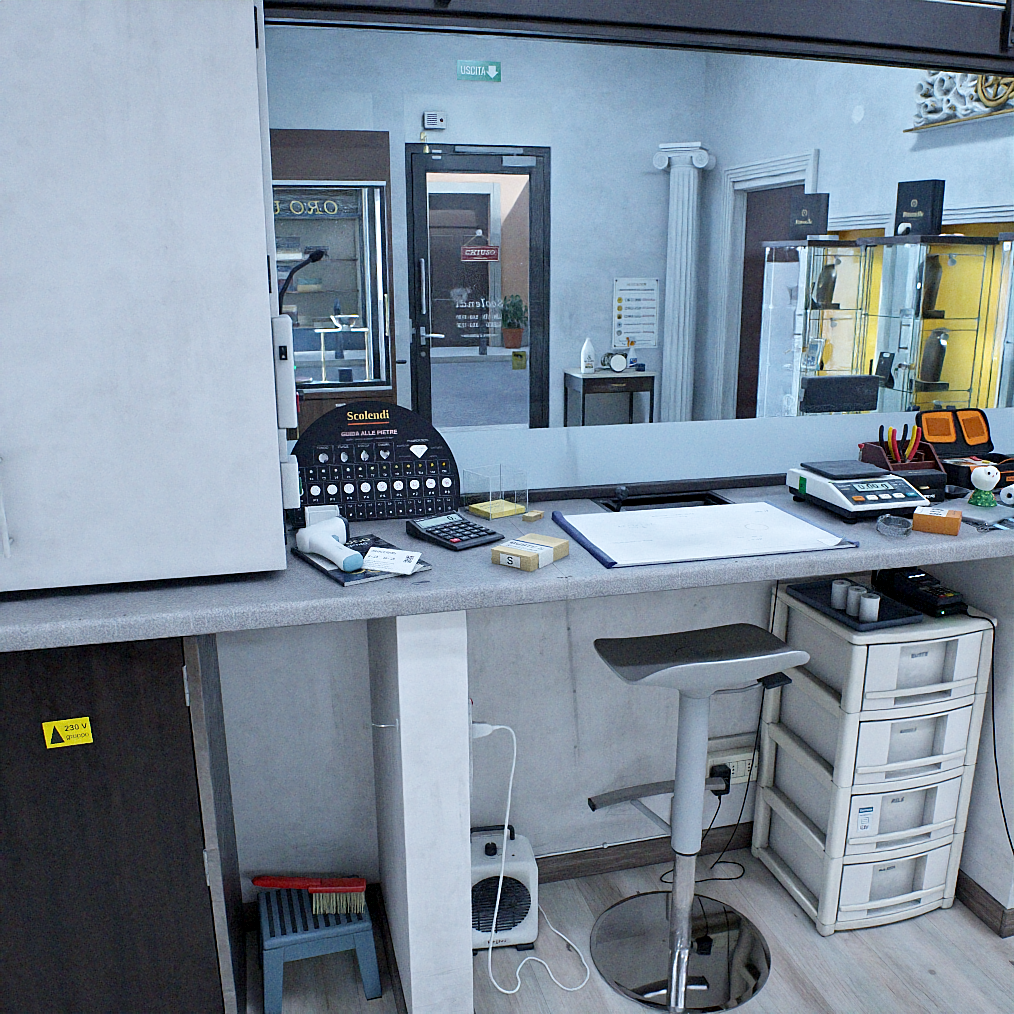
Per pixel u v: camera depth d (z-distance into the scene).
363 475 1.932
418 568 1.598
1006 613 2.073
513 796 2.276
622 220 6.530
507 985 2.009
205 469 1.479
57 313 1.368
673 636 2.039
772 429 2.214
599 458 2.119
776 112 5.596
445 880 1.703
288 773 2.112
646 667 1.866
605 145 6.370
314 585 1.540
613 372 6.416
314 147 5.426
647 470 2.157
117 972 1.585
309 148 5.420
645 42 1.943
